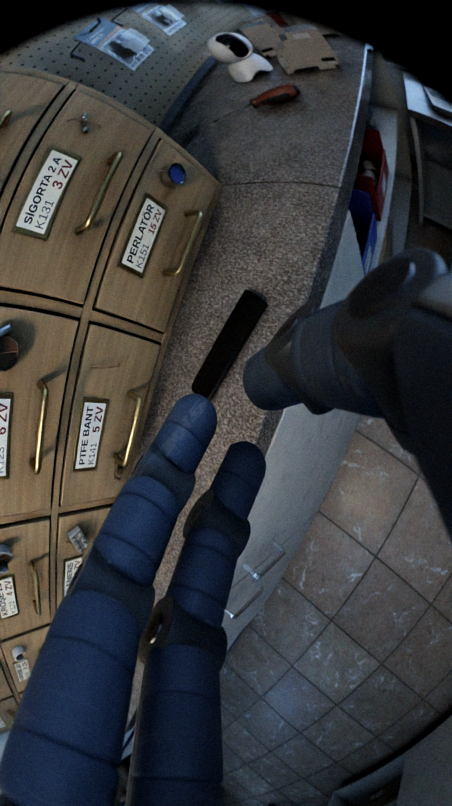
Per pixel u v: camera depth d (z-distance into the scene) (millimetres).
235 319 218
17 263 132
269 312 204
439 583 665
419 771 400
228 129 178
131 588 54
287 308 192
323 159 127
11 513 233
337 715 946
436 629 656
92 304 202
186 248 206
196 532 74
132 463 341
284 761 1149
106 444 292
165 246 213
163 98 184
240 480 81
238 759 1405
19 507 238
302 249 172
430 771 342
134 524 60
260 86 117
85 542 325
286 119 127
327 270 182
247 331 212
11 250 123
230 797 1497
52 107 56
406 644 748
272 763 1210
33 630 333
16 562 261
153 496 65
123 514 61
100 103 74
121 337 239
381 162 250
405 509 771
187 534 78
